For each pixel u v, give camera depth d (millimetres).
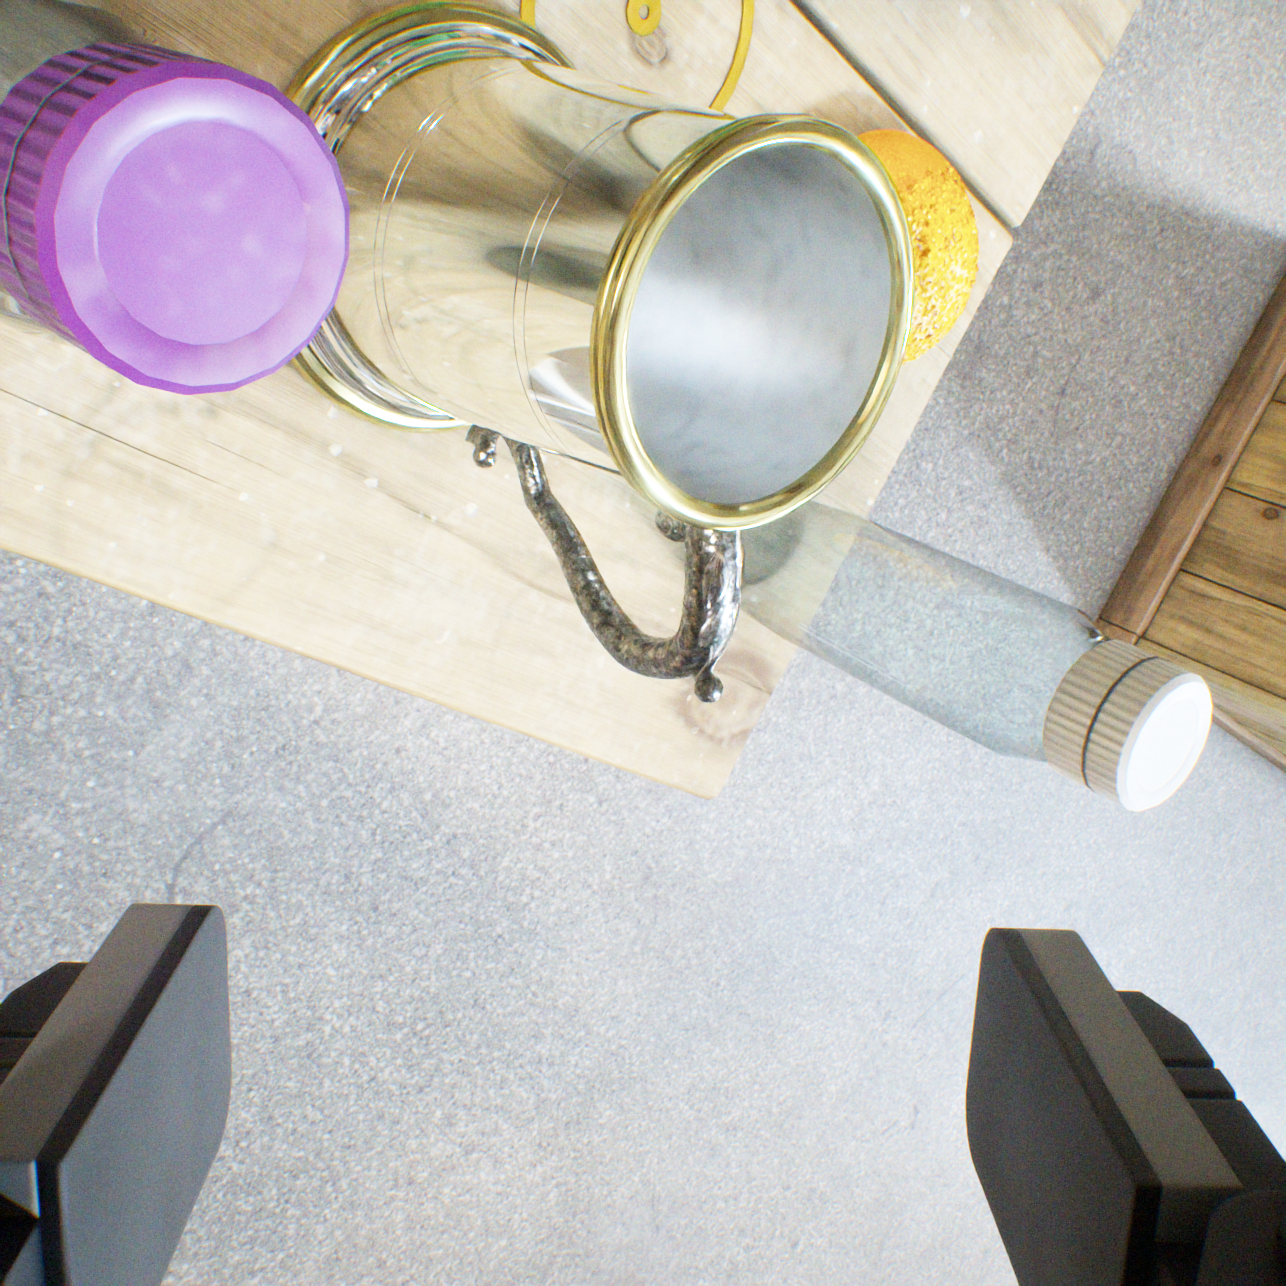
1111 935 2853
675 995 2061
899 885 2317
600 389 275
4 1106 92
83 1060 97
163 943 113
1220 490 2341
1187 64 2015
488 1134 1921
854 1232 2643
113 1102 96
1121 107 1961
